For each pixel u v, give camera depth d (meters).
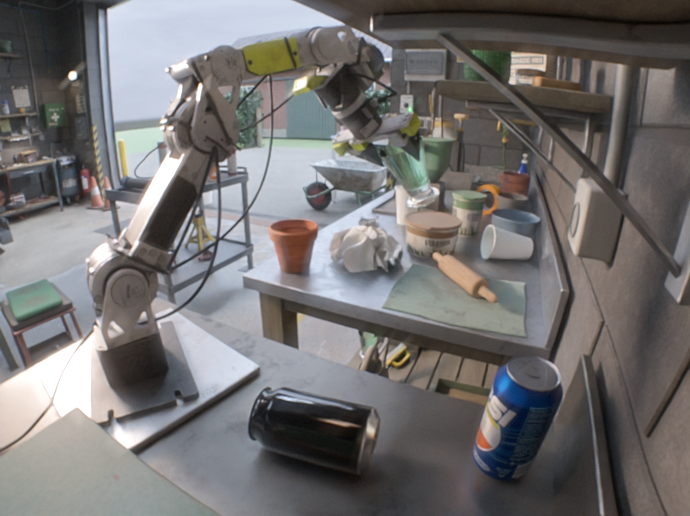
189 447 0.336
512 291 0.734
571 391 0.330
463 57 0.191
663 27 0.131
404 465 0.327
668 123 0.227
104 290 0.356
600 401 0.290
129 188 1.909
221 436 0.354
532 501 0.275
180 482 0.295
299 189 5.691
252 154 10.258
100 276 0.345
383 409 0.400
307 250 0.790
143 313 0.420
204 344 0.489
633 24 0.137
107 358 0.364
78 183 5.194
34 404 0.355
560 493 0.256
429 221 0.903
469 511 0.274
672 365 0.177
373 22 0.196
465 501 0.284
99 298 0.347
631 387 0.230
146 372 0.396
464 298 0.708
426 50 2.391
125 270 0.354
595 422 0.243
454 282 0.775
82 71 4.307
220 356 0.466
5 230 2.783
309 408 0.317
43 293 1.391
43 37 4.124
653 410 0.186
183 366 0.429
